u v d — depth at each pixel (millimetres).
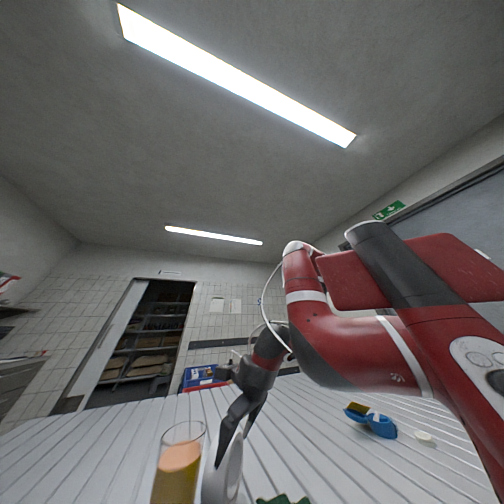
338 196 1717
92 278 2111
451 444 408
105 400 2177
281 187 1575
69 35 724
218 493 271
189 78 863
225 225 2131
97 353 1729
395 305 227
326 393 728
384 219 1639
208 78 823
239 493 308
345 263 323
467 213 1150
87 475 360
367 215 1834
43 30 710
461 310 180
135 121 1032
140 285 2352
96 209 1761
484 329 164
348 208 1905
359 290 280
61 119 1008
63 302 1843
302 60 819
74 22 695
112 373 2592
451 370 162
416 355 203
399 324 242
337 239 2179
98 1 652
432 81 910
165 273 2513
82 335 1714
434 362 178
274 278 3256
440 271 248
